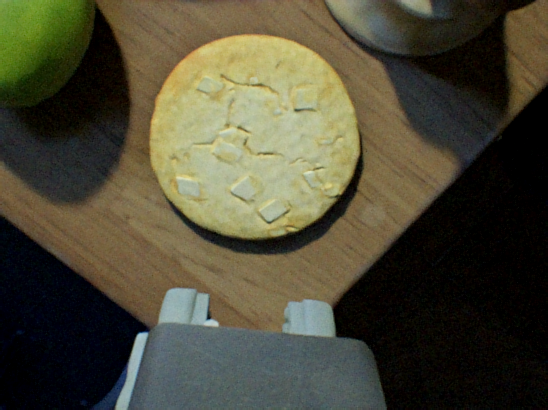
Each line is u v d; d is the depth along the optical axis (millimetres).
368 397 114
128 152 390
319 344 125
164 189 386
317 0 373
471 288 1400
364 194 396
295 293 409
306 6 373
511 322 1416
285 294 409
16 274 1118
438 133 389
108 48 377
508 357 1433
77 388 1163
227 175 380
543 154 667
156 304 410
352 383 116
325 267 406
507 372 1440
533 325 1418
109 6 372
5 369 1154
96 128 387
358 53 379
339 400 112
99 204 396
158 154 380
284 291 409
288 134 376
